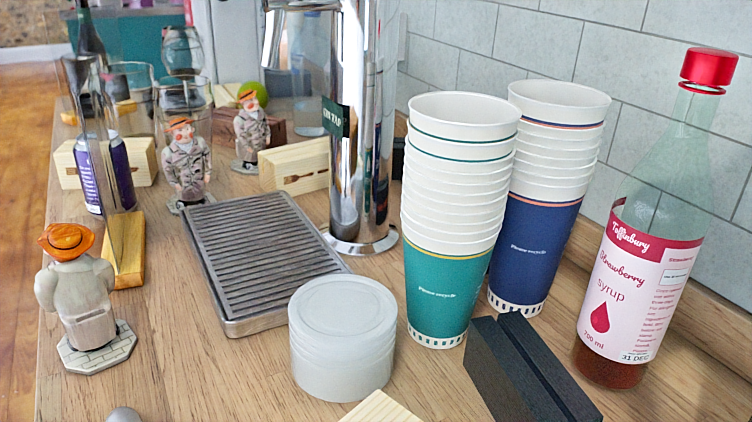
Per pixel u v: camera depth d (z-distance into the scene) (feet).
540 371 1.328
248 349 1.612
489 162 1.289
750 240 1.508
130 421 1.265
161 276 1.927
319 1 1.665
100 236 2.151
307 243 2.033
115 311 1.738
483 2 2.342
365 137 1.897
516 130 1.375
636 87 1.749
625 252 1.317
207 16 3.391
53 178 2.629
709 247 1.629
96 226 2.225
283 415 1.395
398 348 1.645
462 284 1.488
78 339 1.459
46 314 1.704
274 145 3.058
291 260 1.911
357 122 1.869
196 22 3.676
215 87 3.555
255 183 2.670
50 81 15.298
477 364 1.483
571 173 1.484
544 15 2.043
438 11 2.655
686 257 1.264
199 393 1.447
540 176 1.489
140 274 1.840
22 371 5.273
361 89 1.810
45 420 1.332
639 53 1.712
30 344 5.628
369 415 1.171
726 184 1.541
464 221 1.365
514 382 1.289
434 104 1.486
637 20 1.692
